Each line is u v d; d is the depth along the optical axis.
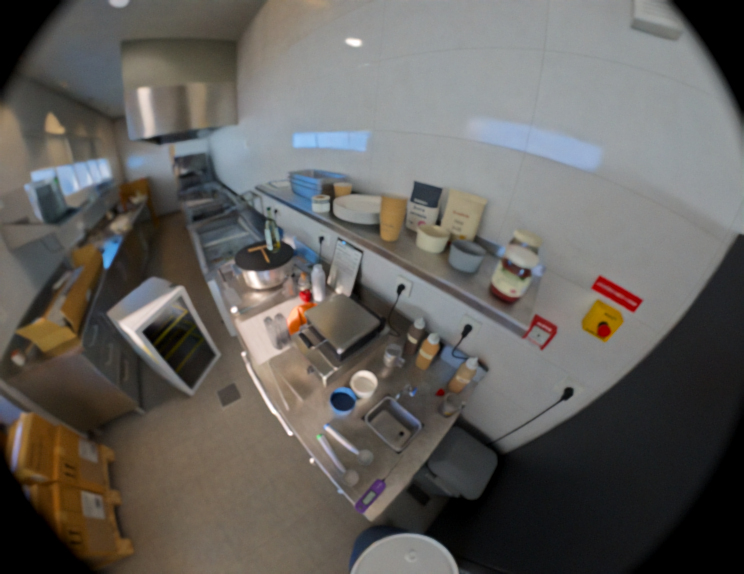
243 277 1.193
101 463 0.569
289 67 1.016
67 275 0.911
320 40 0.771
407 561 0.375
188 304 1.312
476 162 0.576
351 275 1.207
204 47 1.261
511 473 0.613
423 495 0.892
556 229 0.472
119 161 3.178
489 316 0.422
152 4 0.498
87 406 0.669
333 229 0.739
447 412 0.676
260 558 0.558
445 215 0.629
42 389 0.409
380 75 0.666
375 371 0.873
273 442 1.198
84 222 1.590
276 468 1.051
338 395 0.763
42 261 0.766
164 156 4.092
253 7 0.936
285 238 1.885
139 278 2.145
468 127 0.546
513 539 0.296
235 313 1.017
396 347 0.881
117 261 1.535
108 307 1.127
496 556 0.280
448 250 0.623
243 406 1.379
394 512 0.883
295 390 0.762
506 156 0.504
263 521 0.749
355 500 0.456
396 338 1.036
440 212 0.737
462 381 0.734
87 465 0.449
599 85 0.249
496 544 0.326
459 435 0.868
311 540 0.706
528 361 0.645
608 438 0.292
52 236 0.933
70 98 0.975
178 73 1.249
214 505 0.746
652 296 0.298
